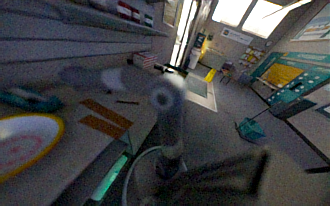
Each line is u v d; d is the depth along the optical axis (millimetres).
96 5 356
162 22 1078
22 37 309
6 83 312
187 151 1231
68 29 393
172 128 253
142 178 430
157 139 1235
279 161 144
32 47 330
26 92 315
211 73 3651
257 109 3165
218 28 5348
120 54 699
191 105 2121
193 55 4258
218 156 1313
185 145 1291
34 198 195
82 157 268
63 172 235
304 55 3306
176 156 331
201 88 3087
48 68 387
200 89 2994
